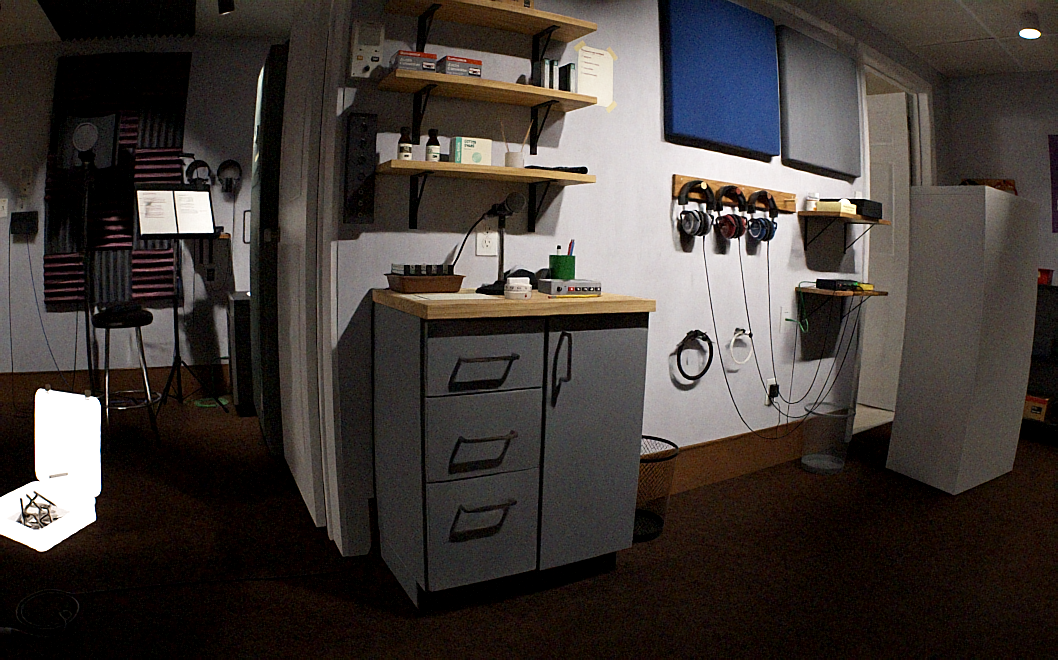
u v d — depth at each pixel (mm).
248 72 3494
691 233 2188
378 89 1668
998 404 2150
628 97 2071
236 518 1973
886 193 3474
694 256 2287
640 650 1359
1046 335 2827
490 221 1885
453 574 1477
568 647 1381
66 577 1370
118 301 3295
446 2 1580
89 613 1236
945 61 3033
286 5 3002
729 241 2368
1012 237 2060
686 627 1449
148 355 3423
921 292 2338
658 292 2224
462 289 1801
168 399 3434
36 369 3056
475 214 1865
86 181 2848
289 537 1883
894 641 1247
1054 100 2589
